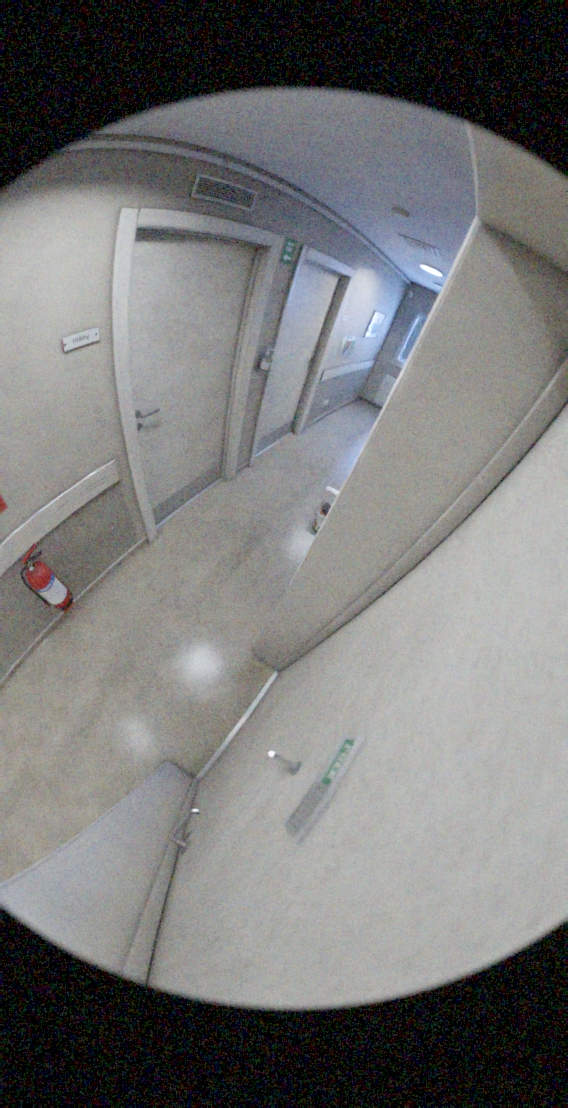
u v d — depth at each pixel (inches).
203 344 51.83
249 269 42.67
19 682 43.11
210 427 76.92
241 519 92.57
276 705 37.08
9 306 11.75
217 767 40.15
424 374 12.49
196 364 54.86
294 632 44.64
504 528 10.71
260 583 80.85
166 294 34.00
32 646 48.35
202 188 15.65
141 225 16.52
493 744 4.57
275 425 113.40
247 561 83.95
